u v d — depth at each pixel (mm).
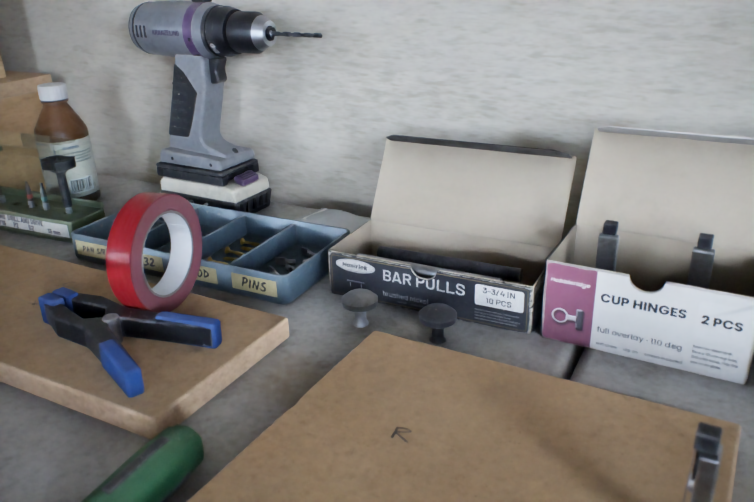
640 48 661
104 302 567
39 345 549
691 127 666
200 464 445
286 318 578
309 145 877
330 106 842
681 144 582
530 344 566
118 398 480
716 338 504
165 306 584
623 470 402
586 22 675
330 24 802
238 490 396
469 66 744
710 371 515
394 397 472
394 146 712
